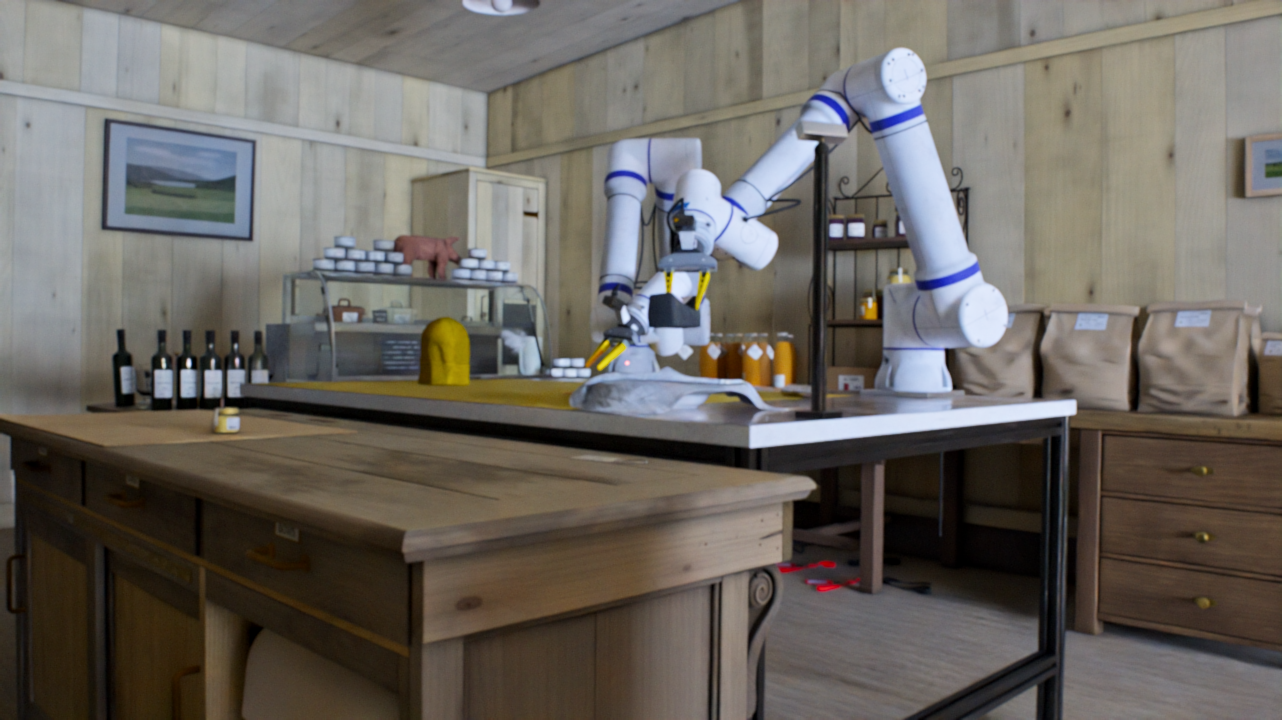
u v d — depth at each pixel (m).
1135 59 3.998
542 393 2.510
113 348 5.415
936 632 3.421
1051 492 2.463
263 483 1.238
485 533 0.984
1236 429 3.050
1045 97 4.270
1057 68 4.231
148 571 1.625
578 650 1.142
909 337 2.594
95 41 5.319
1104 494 3.357
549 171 6.662
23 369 5.099
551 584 1.082
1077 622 3.411
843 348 5.007
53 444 1.776
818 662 3.087
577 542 1.108
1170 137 3.904
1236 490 3.061
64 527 1.911
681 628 1.264
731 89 5.537
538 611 1.070
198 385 5.747
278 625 1.213
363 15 5.572
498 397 2.291
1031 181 4.316
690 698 1.278
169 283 5.624
